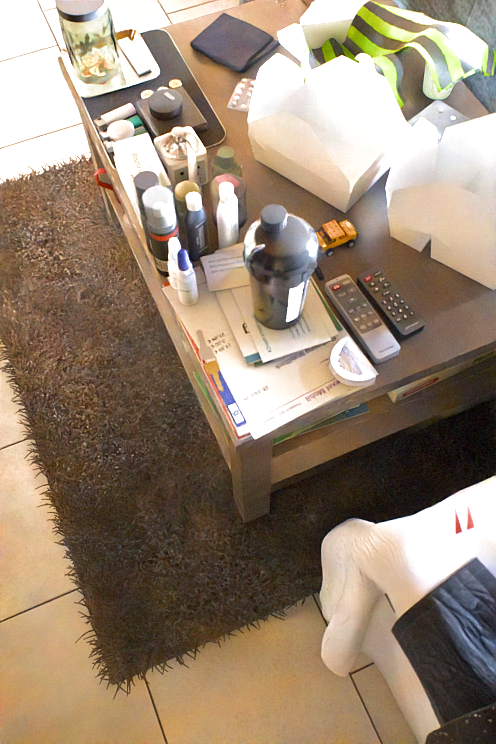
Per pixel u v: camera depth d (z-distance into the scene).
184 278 1.040
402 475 1.425
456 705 0.810
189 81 1.354
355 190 1.150
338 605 0.983
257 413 1.009
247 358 1.044
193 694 1.262
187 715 1.247
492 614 0.845
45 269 1.704
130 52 1.384
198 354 1.066
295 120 1.080
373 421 1.351
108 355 1.571
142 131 1.275
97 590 1.337
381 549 0.899
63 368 1.555
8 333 1.620
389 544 0.898
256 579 1.351
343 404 1.038
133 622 1.300
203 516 1.411
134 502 1.421
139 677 1.263
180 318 1.087
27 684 1.274
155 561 1.370
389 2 1.465
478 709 0.794
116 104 1.327
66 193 1.799
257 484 1.226
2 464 1.474
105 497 1.414
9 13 2.170
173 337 1.445
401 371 1.056
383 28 1.356
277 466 1.310
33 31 2.129
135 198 1.122
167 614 1.323
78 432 1.501
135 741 1.229
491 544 0.891
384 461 1.444
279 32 1.312
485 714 0.787
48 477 1.455
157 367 1.572
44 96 1.995
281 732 1.232
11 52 2.085
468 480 1.422
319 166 1.136
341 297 1.094
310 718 1.242
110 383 1.547
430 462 1.458
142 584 1.333
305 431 1.338
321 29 1.370
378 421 1.350
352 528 1.024
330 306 1.112
